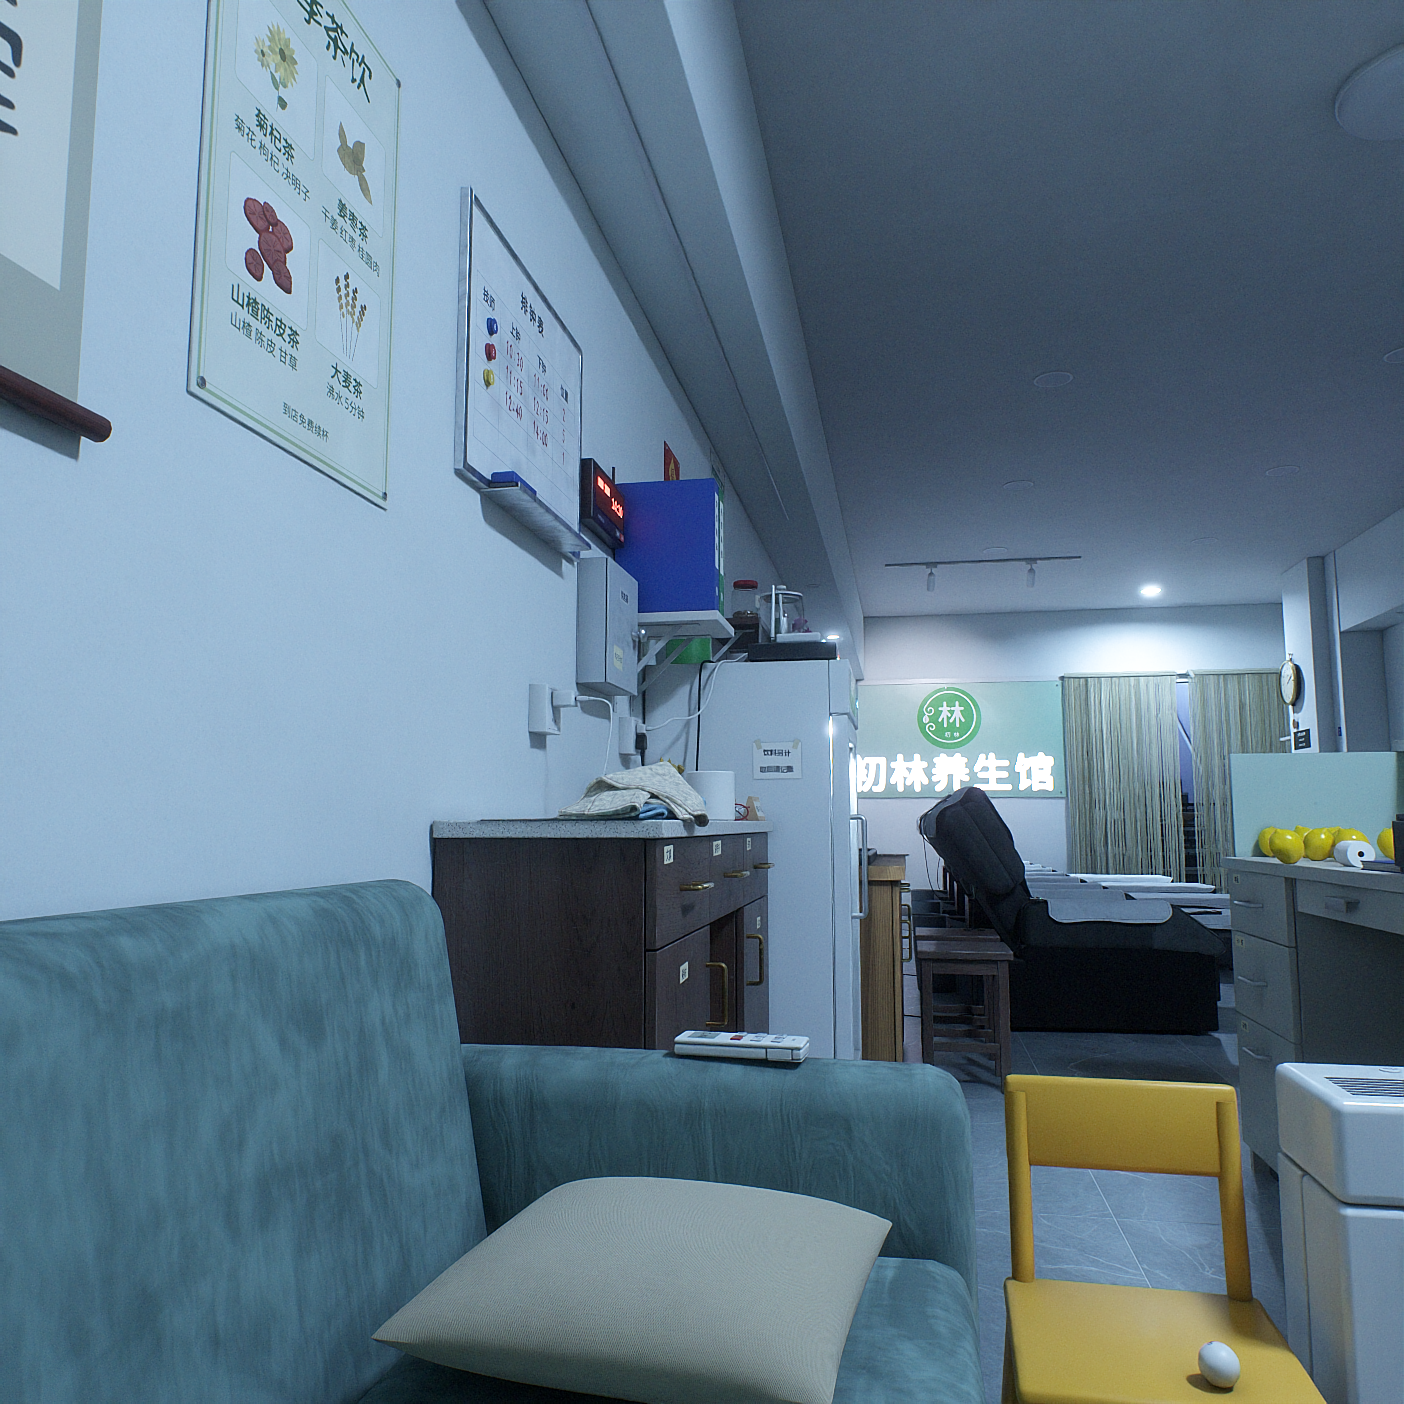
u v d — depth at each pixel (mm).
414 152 1523
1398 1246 1140
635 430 2769
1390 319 4208
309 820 1219
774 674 2727
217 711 1060
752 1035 1269
